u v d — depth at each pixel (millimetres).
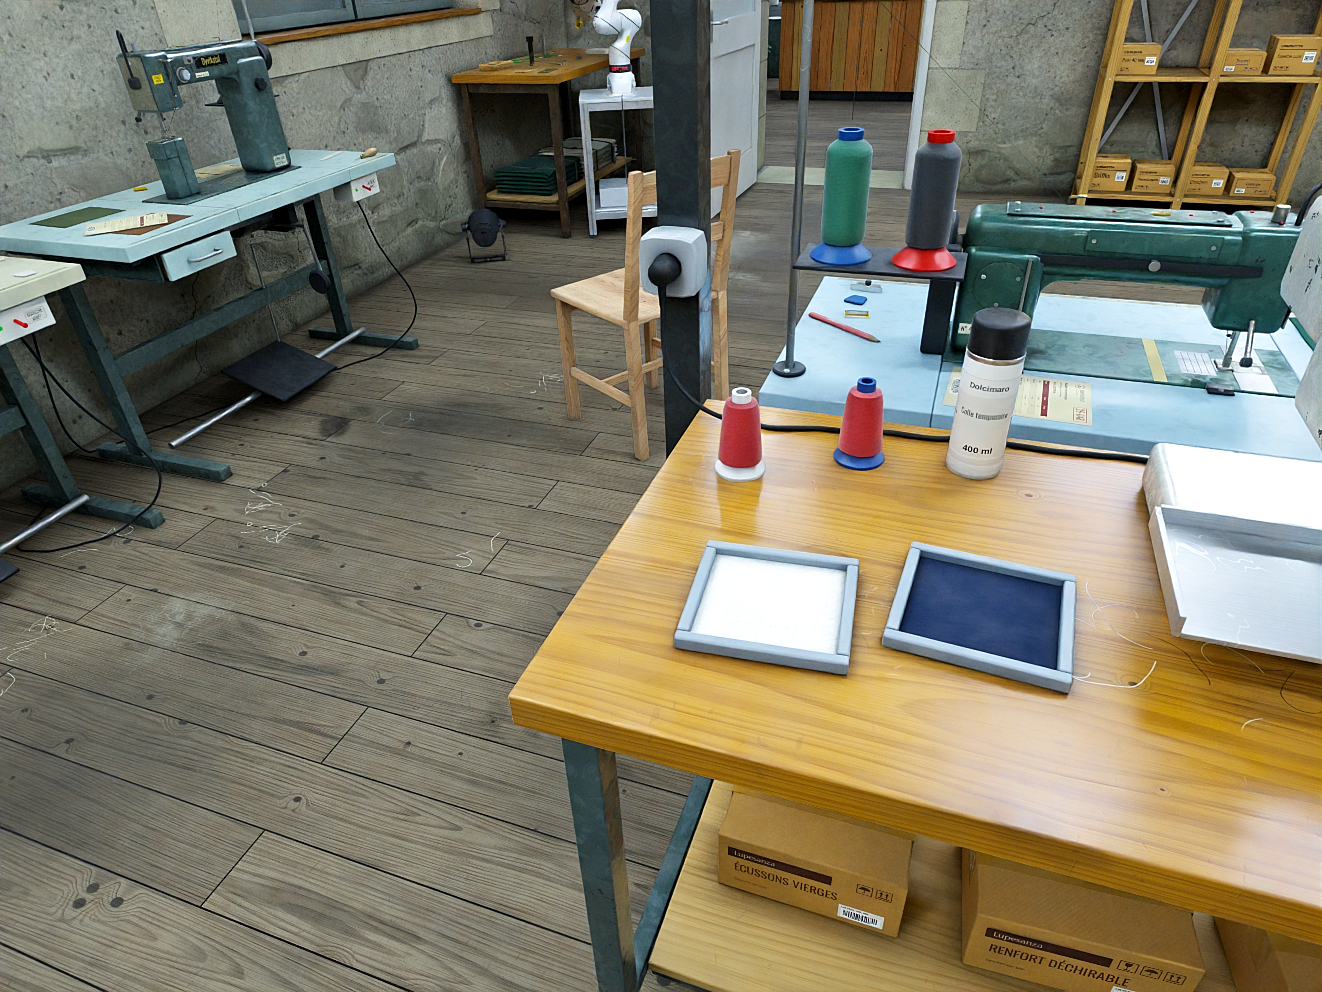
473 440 2800
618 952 1008
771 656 772
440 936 1385
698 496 1020
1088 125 4805
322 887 1467
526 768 1665
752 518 977
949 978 1110
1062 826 626
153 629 2057
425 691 1850
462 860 1500
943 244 1194
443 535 2346
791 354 1378
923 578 865
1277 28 4351
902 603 819
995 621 807
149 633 2046
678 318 1220
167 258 2300
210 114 3134
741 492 1024
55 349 2729
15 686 1910
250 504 2519
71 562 2304
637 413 2559
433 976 1331
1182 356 1387
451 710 1800
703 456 1100
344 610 2091
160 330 3080
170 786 1660
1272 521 794
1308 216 764
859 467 1054
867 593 857
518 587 2141
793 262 1294
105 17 2712
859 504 993
